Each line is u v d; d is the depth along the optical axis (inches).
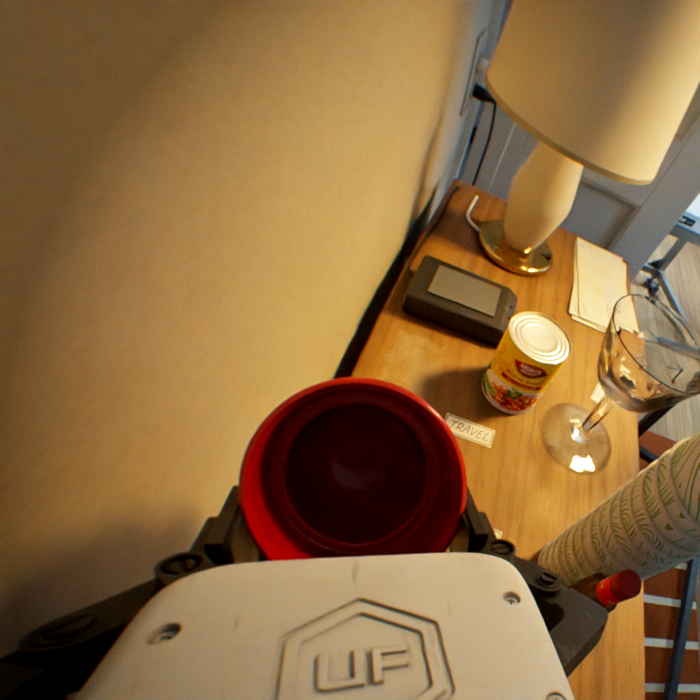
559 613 6.01
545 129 16.60
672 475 11.04
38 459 4.67
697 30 14.52
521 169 21.78
